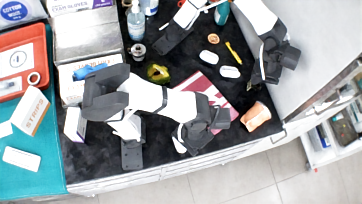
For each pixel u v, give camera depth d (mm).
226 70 983
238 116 966
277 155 1782
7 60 960
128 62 1018
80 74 864
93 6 888
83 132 854
